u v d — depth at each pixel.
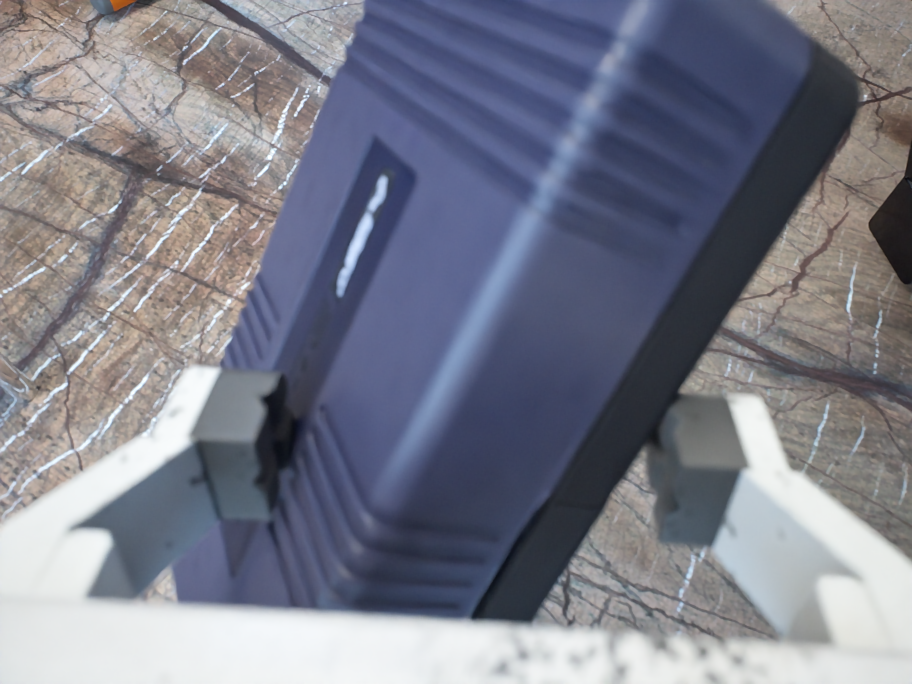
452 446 0.097
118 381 0.318
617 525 0.291
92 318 0.333
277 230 0.154
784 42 0.087
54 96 0.399
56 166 0.375
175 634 0.072
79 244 0.352
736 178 0.093
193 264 0.348
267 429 0.111
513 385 0.096
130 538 0.100
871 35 0.432
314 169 0.144
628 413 0.108
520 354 0.093
